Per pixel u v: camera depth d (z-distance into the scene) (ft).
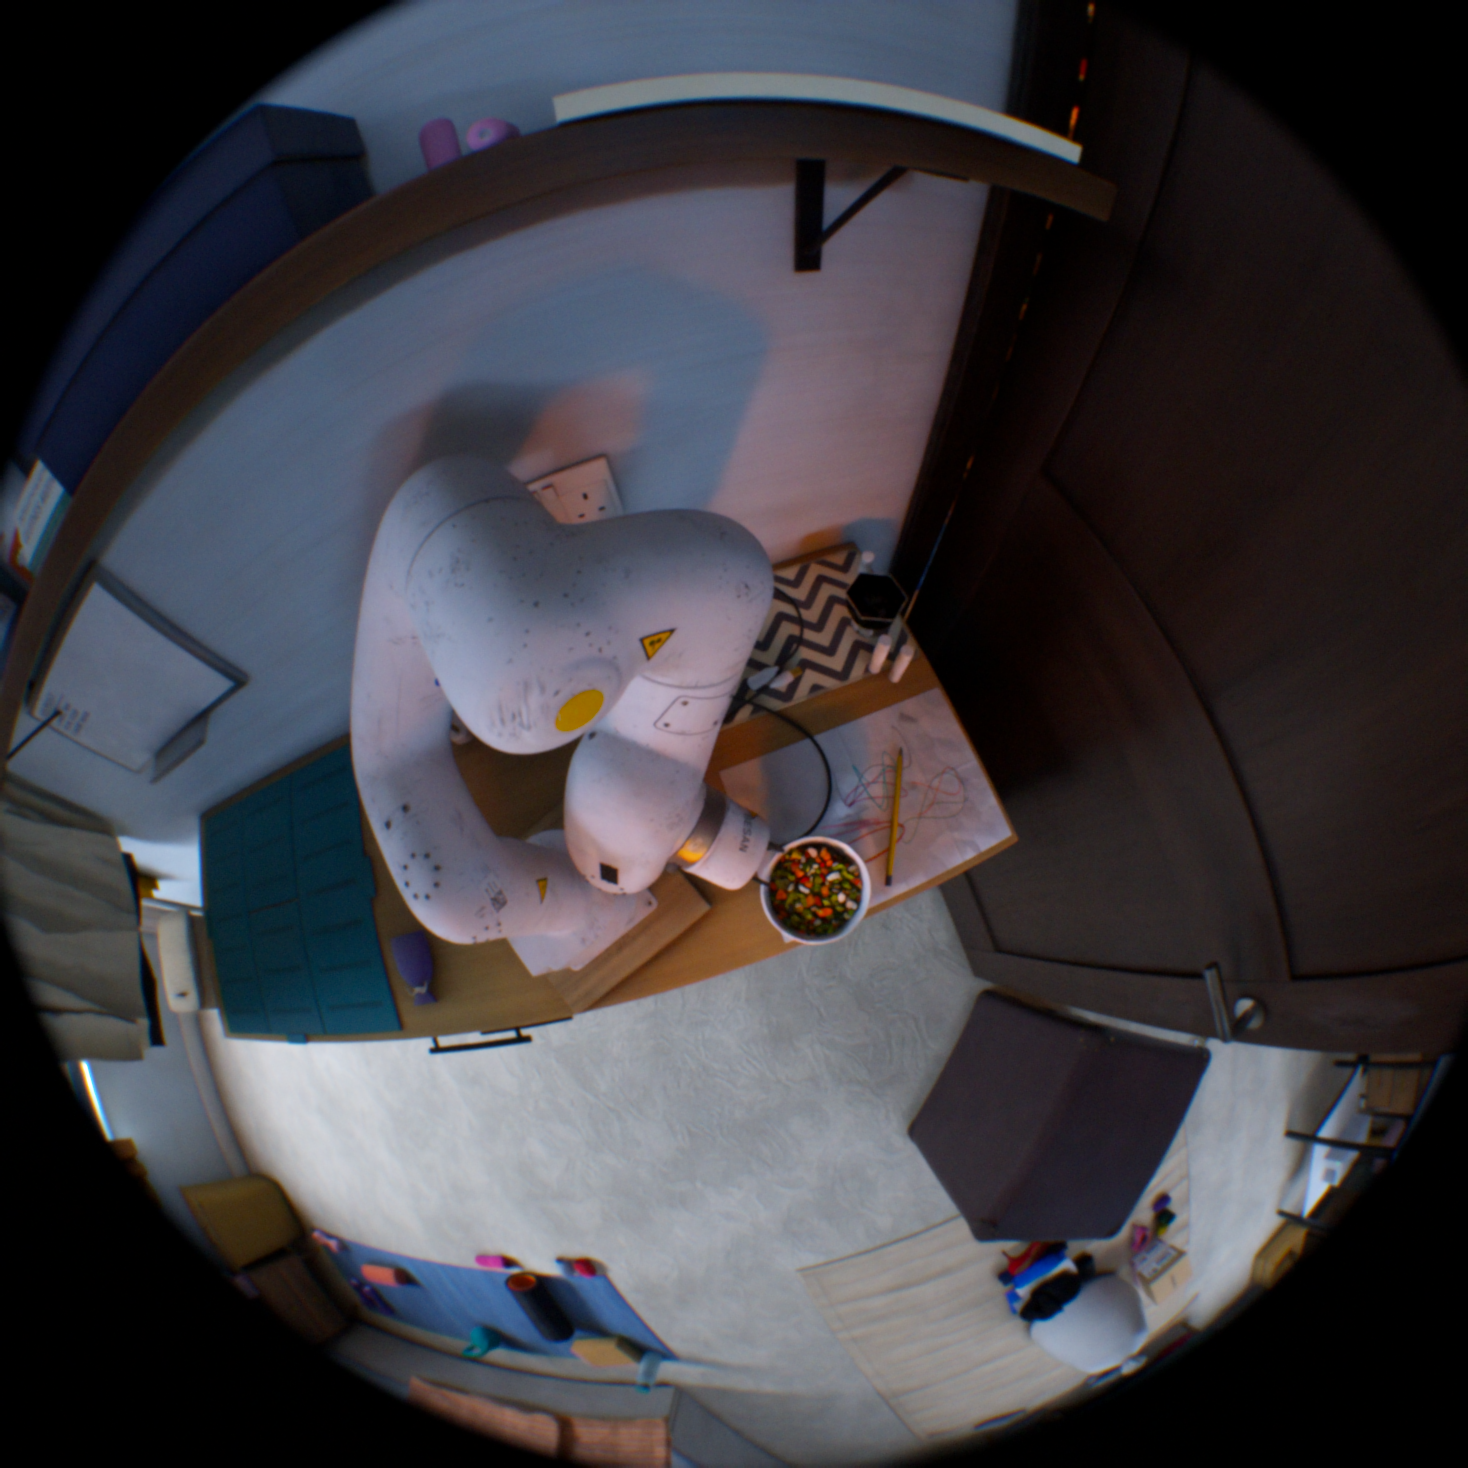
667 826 0.891
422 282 0.633
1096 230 0.702
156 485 0.491
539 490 1.341
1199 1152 2.269
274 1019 1.253
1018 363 1.362
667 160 0.305
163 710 0.997
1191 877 1.268
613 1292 2.196
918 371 1.424
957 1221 2.589
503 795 1.800
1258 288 0.385
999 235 0.853
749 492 1.753
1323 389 0.375
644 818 0.847
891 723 1.884
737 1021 3.754
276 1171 1.968
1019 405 1.477
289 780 1.803
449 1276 1.897
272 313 0.227
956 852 1.671
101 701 0.667
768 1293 2.284
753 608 0.692
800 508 1.935
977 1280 2.088
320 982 1.392
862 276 1.030
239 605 1.018
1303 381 0.422
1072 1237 1.224
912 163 0.348
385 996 1.410
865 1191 2.911
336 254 0.224
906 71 0.390
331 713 1.754
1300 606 0.698
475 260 0.655
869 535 2.276
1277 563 0.740
